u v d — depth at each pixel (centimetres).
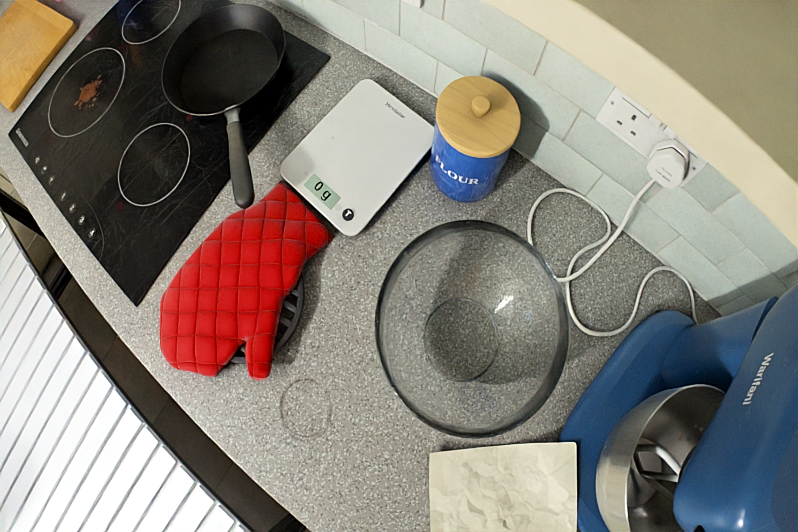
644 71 10.9
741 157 10.3
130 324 62.6
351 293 63.9
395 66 74.5
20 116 75.7
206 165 69.6
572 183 67.4
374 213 65.5
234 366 60.9
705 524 27.2
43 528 61.8
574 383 59.7
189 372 60.6
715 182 46.0
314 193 66.4
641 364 56.7
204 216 67.6
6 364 71.1
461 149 55.0
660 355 57.0
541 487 54.5
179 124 72.1
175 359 59.0
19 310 74.5
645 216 60.6
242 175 61.1
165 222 66.8
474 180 61.1
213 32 76.8
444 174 63.2
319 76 75.0
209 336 58.9
